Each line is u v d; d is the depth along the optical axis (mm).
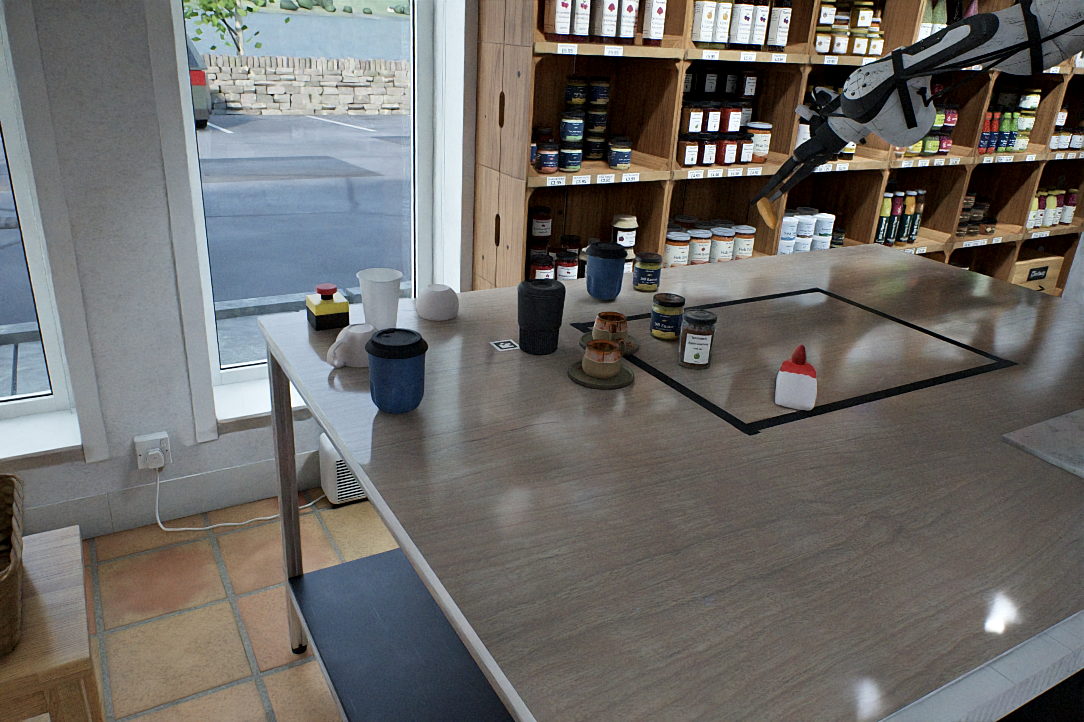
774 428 1301
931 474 1190
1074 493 1161
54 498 2231
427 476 1107
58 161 1947
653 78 2459
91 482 2266
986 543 1031
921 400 1437
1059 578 971
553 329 1515
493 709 1527
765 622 869
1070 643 869
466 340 1584
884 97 1342
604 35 2216
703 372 1500
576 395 1376
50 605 1194
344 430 1216
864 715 756
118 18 1911
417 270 2783
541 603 877
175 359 2261
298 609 1784
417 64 2526
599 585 911
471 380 1410
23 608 1185
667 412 1334
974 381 1532
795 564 968
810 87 2839
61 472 2215
